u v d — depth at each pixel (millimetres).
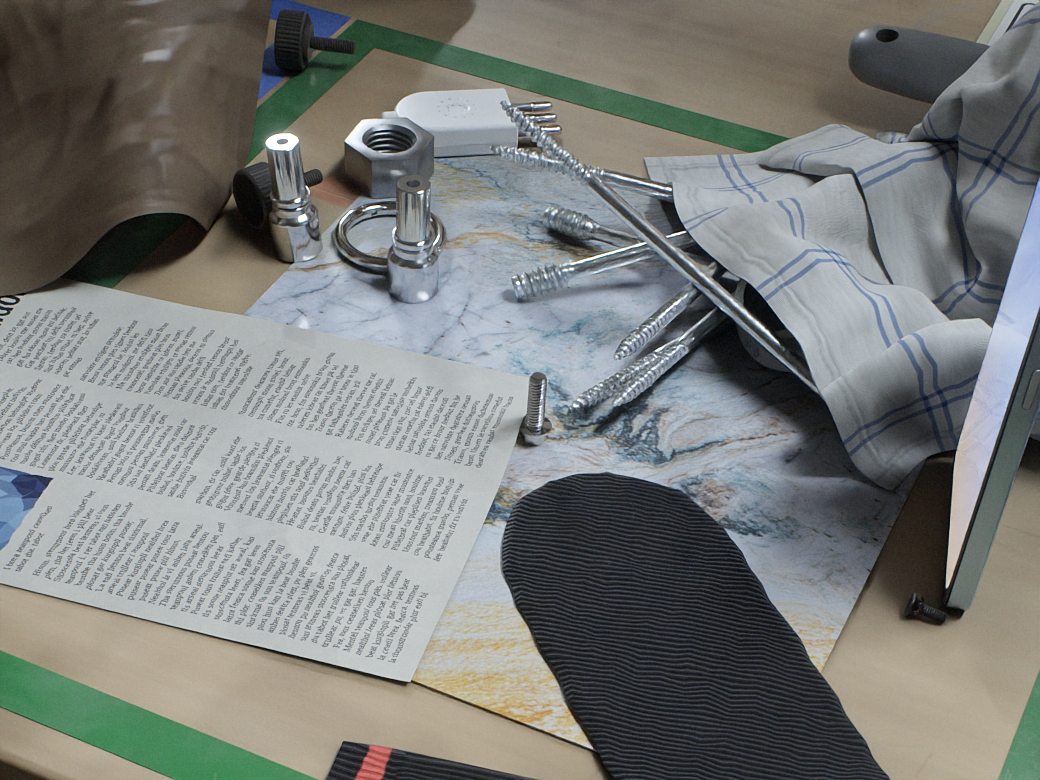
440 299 639
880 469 581
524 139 714
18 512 556
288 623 528
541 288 635
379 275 647
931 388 570
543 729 504
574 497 566
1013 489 582
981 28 789
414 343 621
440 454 581
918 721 513
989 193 615
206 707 507
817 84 752
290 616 530
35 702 505
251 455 577
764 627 530
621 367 616
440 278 647
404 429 589
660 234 600
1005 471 496
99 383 601
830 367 587
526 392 603
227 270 648
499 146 650
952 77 698
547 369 614
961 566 525
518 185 690
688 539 554
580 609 532
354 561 546
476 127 694
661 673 516
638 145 714
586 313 636
